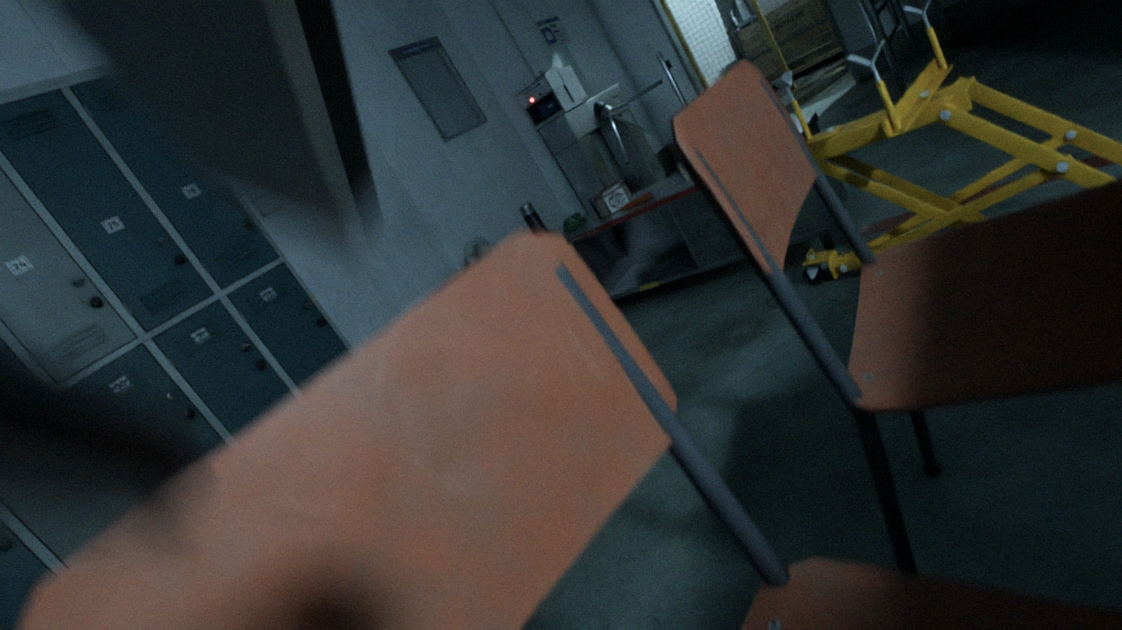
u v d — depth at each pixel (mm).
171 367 1951
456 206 3602
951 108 1286
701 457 446
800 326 595
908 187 1578
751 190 639
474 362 373
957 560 856
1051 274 621
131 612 247
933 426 1113
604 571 1268
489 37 4170
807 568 467
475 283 386
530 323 399
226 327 2106
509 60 4270
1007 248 709
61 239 1804
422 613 319
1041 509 849
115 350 2008
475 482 355
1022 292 623
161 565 259
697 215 2208
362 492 318
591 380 414
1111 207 658
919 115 1381
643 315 2554
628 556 1270
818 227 1984
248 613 272
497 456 366
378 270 3119
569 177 4368
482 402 369
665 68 3964
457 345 370
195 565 266
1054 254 648
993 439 1008
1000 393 512
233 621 268
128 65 51
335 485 311
